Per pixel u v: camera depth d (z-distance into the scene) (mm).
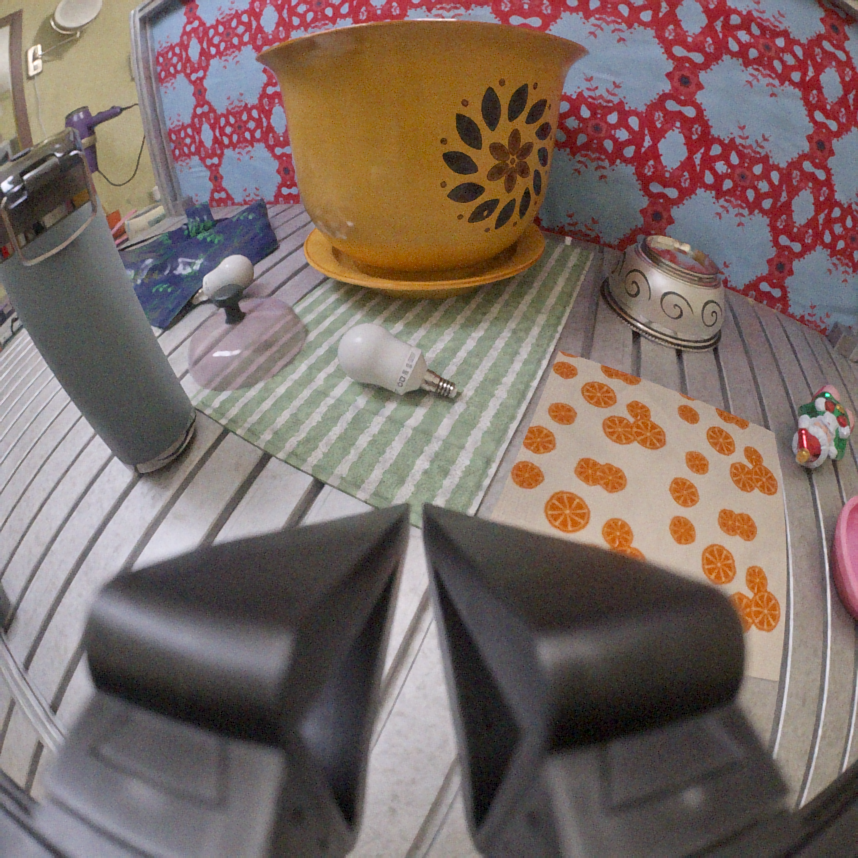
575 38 299
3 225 89
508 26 155
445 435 280
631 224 468
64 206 116
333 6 328
